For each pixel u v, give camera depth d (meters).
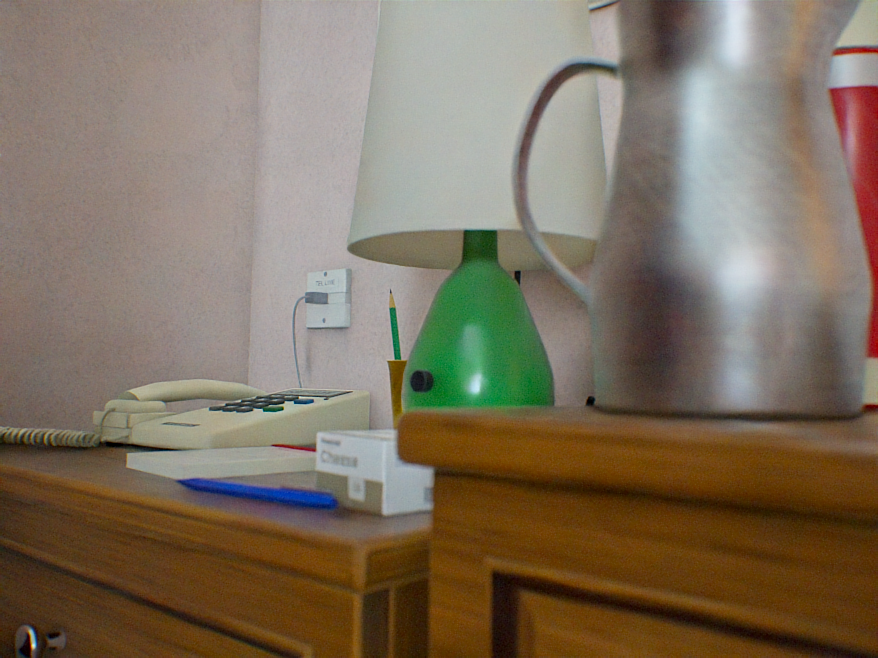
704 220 0.327
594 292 0.370
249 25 1.142
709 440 0.260
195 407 1.060
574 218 0.535
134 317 0.999
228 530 0.425
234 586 0.439
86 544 0.550
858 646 0.237
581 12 0.579
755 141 0.329
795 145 0.330
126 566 0.514
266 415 0.764
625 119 0.374
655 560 0.282
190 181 1.064
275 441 0.765
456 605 0.338
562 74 0.407
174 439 0.736
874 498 0.227
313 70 1.072
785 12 0.338
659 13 0.354
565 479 0.295
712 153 0.332
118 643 0.517
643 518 0.286
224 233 1.101
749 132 0.330
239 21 1.129
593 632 0.299
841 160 0.347
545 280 0.810
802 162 0.329
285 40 1.116
